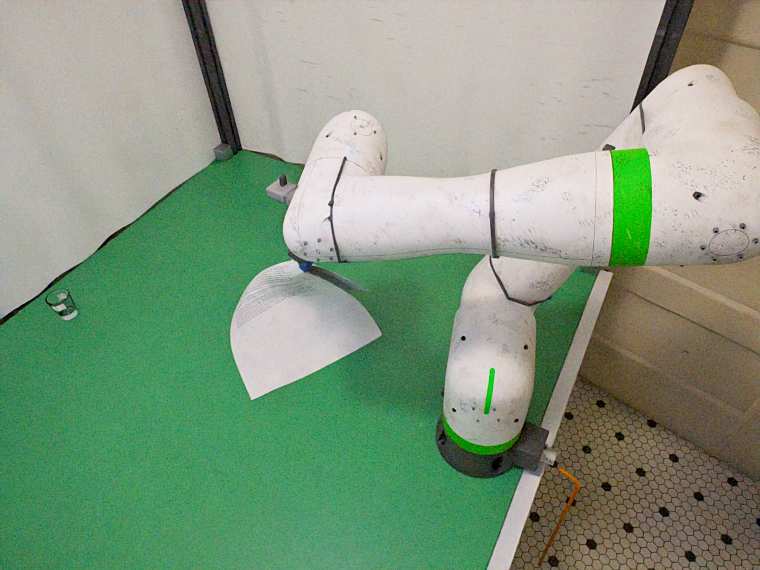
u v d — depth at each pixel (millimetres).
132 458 997
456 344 868
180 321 1219
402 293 1253
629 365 1779
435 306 1222
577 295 1230
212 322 1213
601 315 1755
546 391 1062
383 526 898
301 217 656
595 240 561
